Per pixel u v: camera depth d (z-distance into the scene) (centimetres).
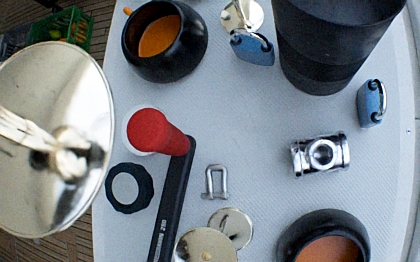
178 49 31.7
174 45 31.3
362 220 30.2
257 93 34.8
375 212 29.8
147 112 24.9
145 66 32.7
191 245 24.6
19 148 6.2
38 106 6.5
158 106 38.0
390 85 30.5
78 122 6.6
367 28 13.8
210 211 35.1
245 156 34.6
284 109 33.8
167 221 33.1
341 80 25.6
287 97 33.9
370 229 29.8
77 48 7.2
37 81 6.7
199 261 24.3
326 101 32.6
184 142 30.7
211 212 35.1
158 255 32.5
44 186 6.1
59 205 6.2
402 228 28.6
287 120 33.7
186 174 34.1
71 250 139.9
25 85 6.6
